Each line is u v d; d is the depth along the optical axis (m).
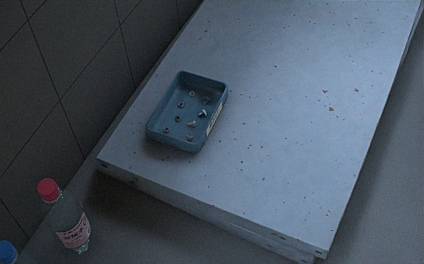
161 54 1.343
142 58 1.264
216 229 1.091
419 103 1.239
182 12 1.363
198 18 1.298
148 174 1.074
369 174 1.145
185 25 1.396
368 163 1.159
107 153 1.103
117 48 1.149
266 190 1.046
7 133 0.916
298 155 1.085
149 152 1.101
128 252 1.070
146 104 1.166
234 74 1.201
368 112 1.134
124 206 1.125
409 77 1.281
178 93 1.173
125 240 1.084
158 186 1.072
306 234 0.993
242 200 1.036
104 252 1.071
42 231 1.099
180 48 1.248
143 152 1.101
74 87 1.056
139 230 1.095
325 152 1.086
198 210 1.077
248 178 1.061
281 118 1.134
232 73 1.203
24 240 1.073
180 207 1.108
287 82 1.184
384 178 1.138
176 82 1.169
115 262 1.059
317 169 1.066
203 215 1.084
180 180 1.064
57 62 0.977
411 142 1.183
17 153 0.961
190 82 1.183
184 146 1.081
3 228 0.994
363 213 1.097
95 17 1.034
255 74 1.199
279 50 1.234
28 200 1.041
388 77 1.183
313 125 1.122
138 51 1.235
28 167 1.006
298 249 1.020
